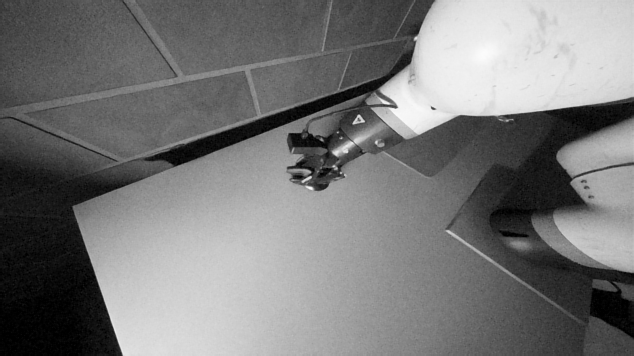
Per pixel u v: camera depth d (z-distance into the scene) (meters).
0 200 0.328
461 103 0.083
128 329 0.231
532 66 0.058
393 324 0.259
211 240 0.308
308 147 0.236
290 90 0.544
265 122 0.607
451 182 0.444
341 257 0.310
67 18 0.208
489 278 0.311
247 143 0.464
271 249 0.308
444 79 0.075
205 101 0.405
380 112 0.192
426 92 0.091
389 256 0.318
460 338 0.256
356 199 0.387
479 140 0.568
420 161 0.479
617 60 0.052
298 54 0.449
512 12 0.051
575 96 0.066
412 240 0.341
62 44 0.221
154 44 0.273
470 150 0.532
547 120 0.695
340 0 0.391
